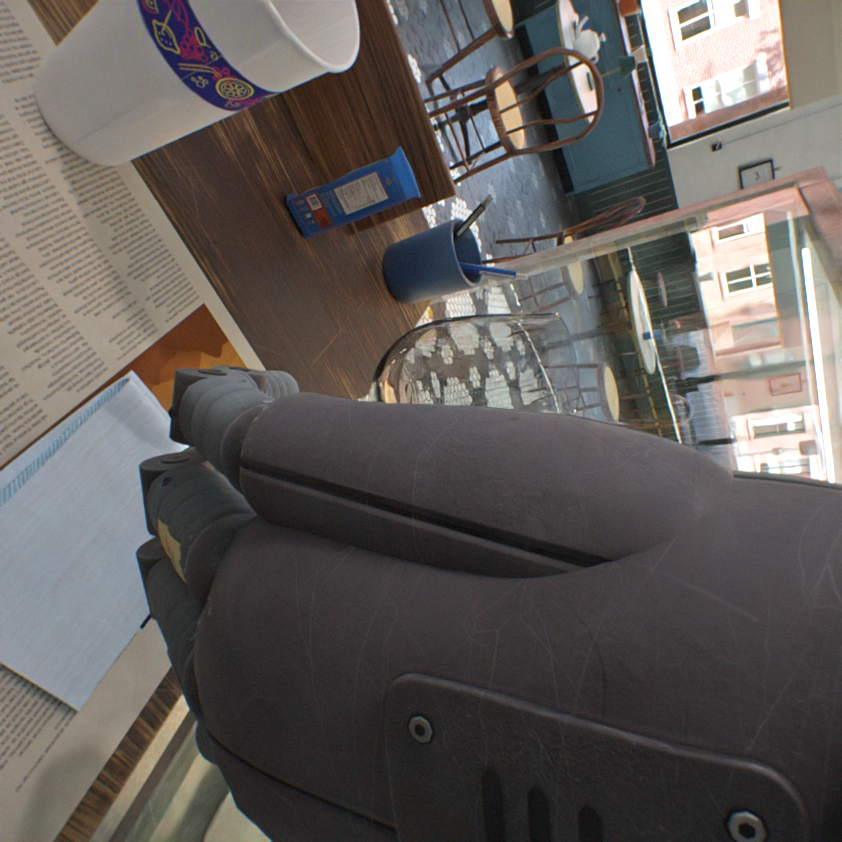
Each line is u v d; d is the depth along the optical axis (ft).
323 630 0.233
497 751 0.194
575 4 15.170
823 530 0.176
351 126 1.679
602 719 0.179
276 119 1.658
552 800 0.185
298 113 1.710
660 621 0.176
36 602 0.921
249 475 0.261
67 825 0.927
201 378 0.368
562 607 0.194
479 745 0.197
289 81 0.944
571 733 0.181
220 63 0.893
